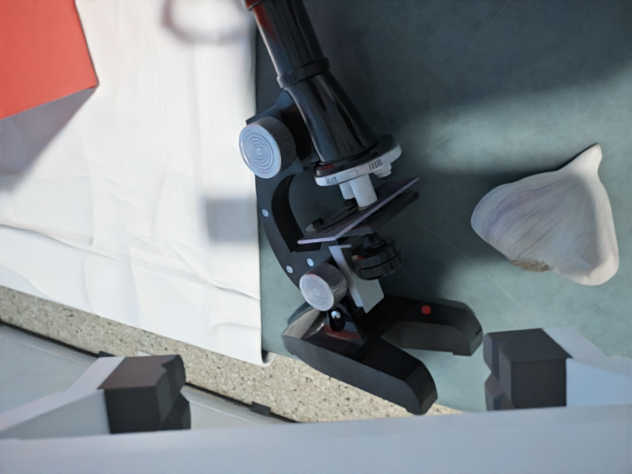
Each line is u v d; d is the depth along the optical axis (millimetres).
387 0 308
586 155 295
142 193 424
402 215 359
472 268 357
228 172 389
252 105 361
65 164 439
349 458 52
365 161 286
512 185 295
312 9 324
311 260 353
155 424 95
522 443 52
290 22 285
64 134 427
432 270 367
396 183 338
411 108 328
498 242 289
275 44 290
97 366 104
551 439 52
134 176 420
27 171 457
